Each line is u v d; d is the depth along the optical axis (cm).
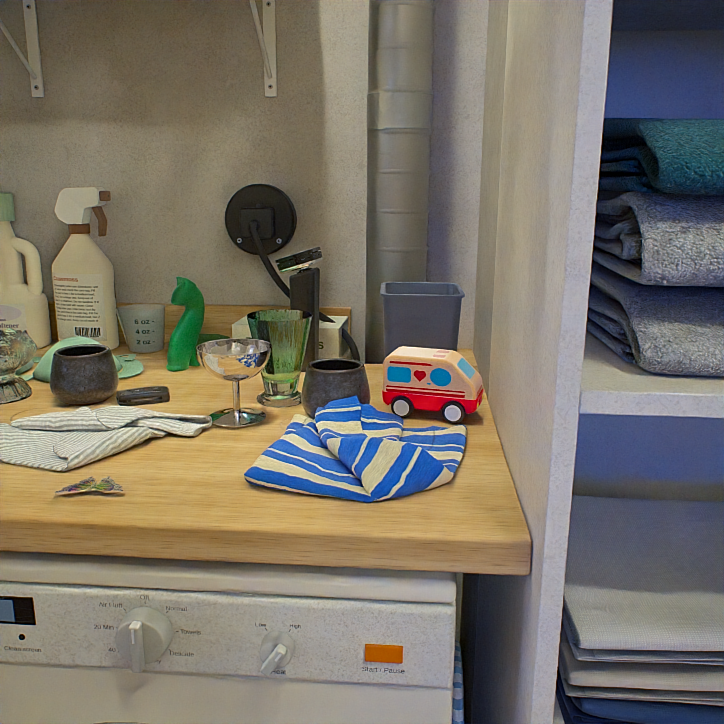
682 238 53.2
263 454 71.3
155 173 124.0
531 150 66.1
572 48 49.2
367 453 69.9
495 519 62.9
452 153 119.3
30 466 73.1
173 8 117.3
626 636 61.6
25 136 124.2
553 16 56.6
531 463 61.6
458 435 80.4
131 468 73.4
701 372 54.8
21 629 66.4
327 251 124.9
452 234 122.5
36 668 68.0
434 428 85.1
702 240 52.9
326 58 117.3
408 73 107.5
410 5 105.3
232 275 127.2
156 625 63.2
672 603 66.9
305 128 120.2
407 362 87.3
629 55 86.8
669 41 86.1
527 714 60.4
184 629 65.0
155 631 62.9
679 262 53.0
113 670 67.4
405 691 65.4
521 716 63.5
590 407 52.5
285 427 85.9
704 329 55.9
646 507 85.8
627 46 86.6
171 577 64.0
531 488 61.3
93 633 65.9
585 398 52.3
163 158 123.3
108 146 123.5
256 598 64.0
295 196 123.0
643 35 86.1
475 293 124.1
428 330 100.1
